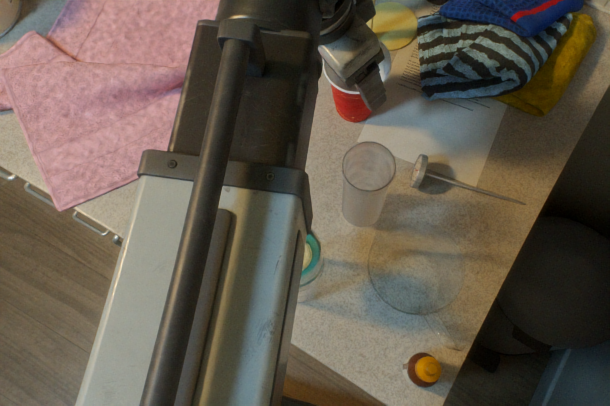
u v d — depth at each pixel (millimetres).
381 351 657
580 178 1190
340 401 1496
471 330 663
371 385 646
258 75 342
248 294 294
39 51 766
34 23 802
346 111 712
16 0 800
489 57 702
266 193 311
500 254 690
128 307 293
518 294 1152
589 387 1244
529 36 708
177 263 271
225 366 283
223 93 298
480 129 742
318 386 1508
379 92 615
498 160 728
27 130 745
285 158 326
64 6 805
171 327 261
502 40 711
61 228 1656
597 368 1256
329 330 665
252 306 292
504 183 718
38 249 1638
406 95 760
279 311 293
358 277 684
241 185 311
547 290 1144
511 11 708
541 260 1163
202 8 784
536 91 724
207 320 287
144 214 308
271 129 332
